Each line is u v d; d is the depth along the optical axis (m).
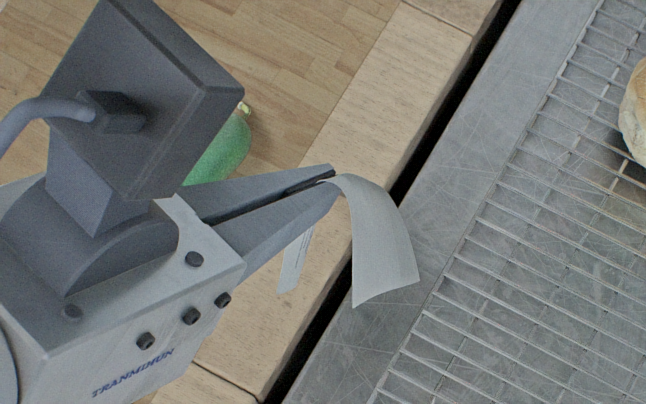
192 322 0.414
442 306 0.696
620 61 0.720
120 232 0.371
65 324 0.366
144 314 0.385
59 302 0.370
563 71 0.718
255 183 0.484
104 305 0.378
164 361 0.431
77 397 0.395
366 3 0.742
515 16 0.743
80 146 0.347
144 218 0.378
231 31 0.735
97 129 0.322
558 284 0.683
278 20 0.738
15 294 0.365
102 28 0.338
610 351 0.692
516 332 0.694
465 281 0.700
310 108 0.724
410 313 0.695
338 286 0.802
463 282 0.682
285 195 0.495
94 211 0.361
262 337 0.690
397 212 0.617
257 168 0.714
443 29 0.740
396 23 0.740
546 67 0.735
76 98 0.323
